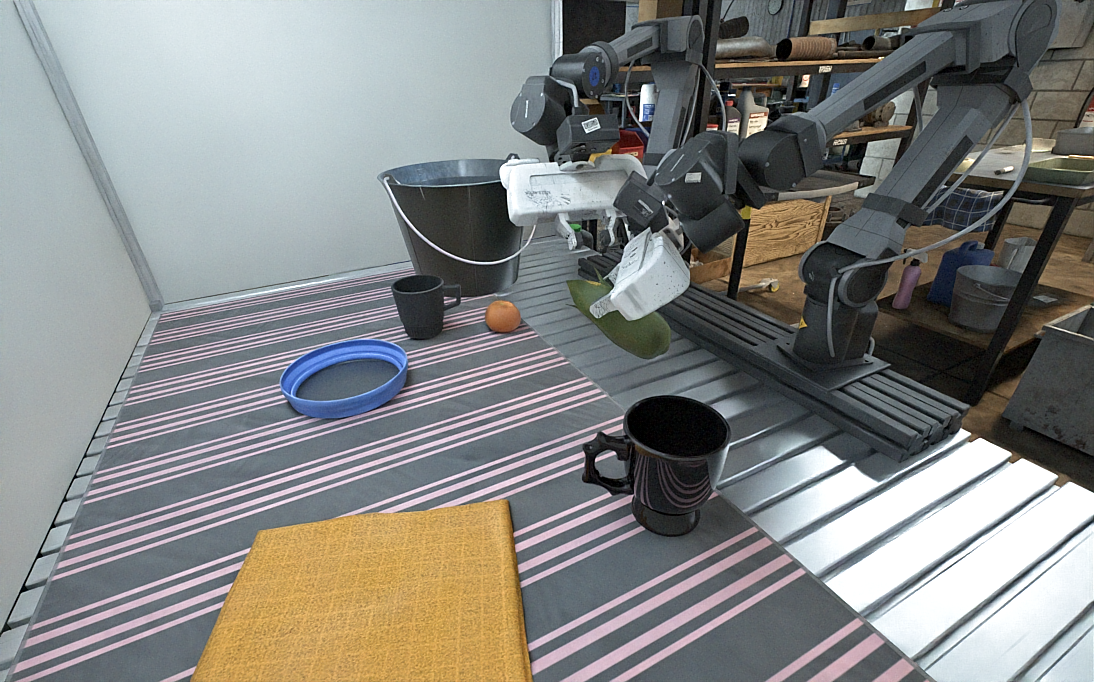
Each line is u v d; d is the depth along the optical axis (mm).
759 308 2875
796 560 460
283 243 1119
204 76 937
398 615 411
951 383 2143
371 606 419
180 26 894
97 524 526
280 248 1121
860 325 649
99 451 637
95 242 843
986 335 1998
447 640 392
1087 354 1626
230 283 1105
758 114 2799
